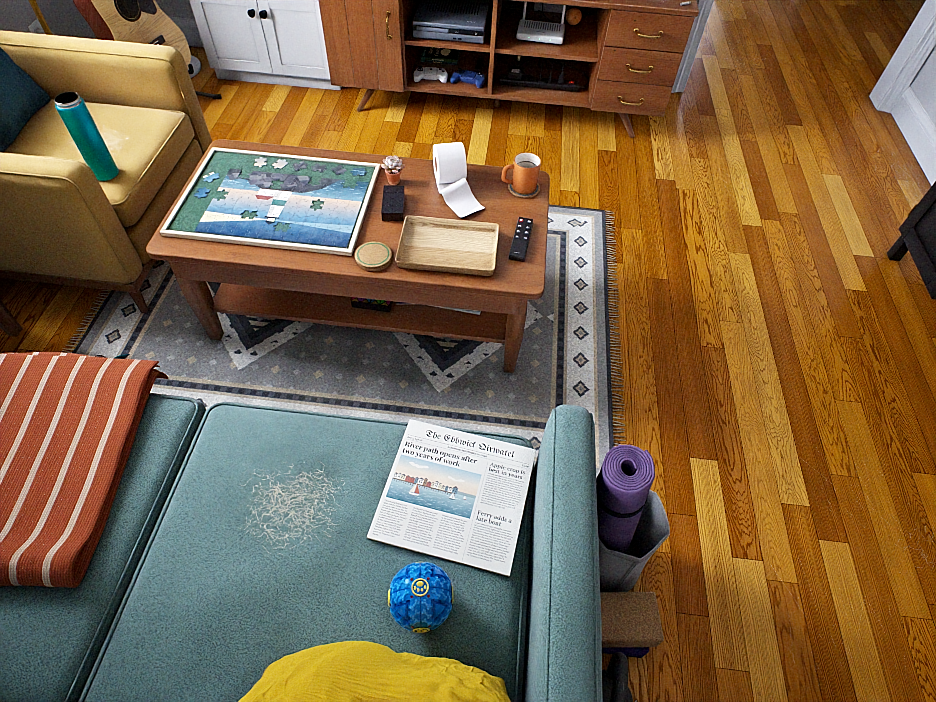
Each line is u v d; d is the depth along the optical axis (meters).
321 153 1.966
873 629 1.560
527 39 2.597
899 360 2.097
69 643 1.087
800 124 2.965
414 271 1.662
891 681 1.488
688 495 1.765
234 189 1.825
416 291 1.714
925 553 1.686
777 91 3.144
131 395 1.366
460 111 2.923
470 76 2.750
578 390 1.963
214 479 1.282
